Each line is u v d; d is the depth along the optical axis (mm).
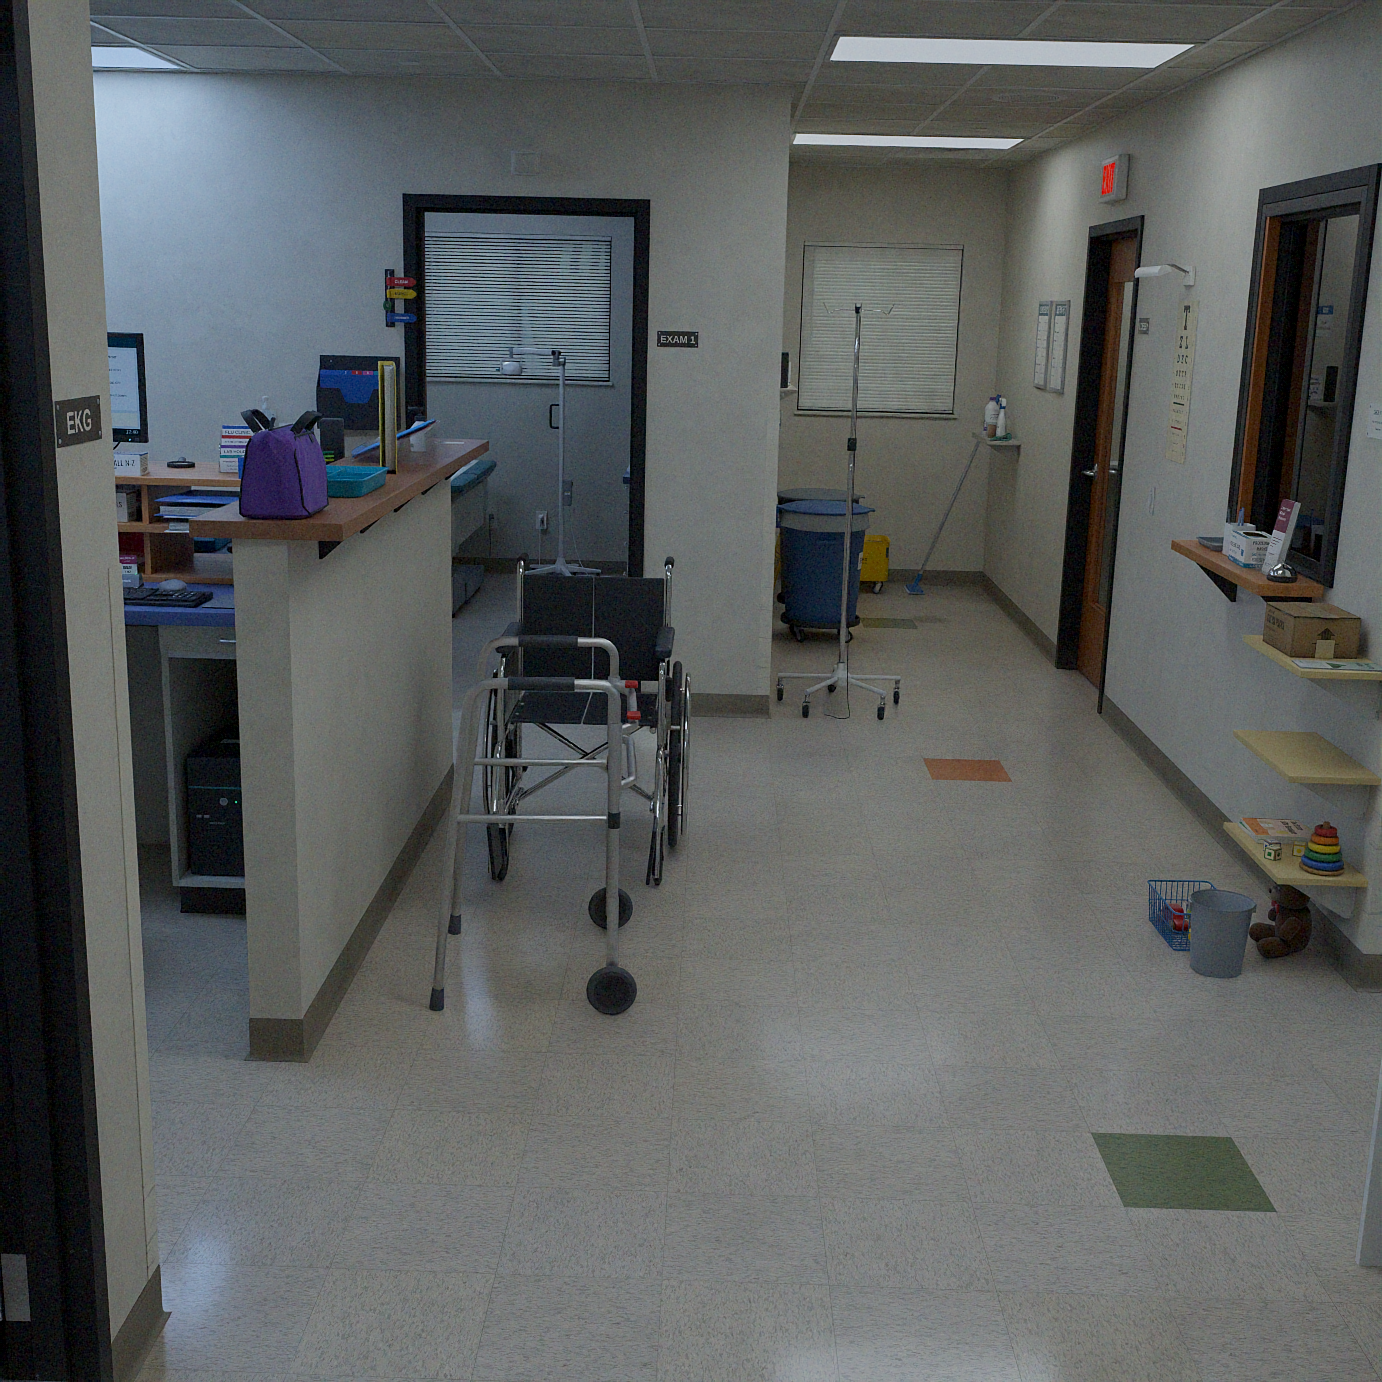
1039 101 6842
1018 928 4750
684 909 4834
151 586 4772
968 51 5559
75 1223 2473
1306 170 4950
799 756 6519
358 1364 2733
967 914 4851
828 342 10382
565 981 4299
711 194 6632
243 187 6665
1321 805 4682
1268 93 5317
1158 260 6597
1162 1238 3168
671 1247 3096
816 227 10203
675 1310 2902
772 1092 3719
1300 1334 2879
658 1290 2960
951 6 4790
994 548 10252
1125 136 7200
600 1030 4014
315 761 3857
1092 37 5244
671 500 6917
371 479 4041
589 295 10346
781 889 5021
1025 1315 2913
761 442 6854
